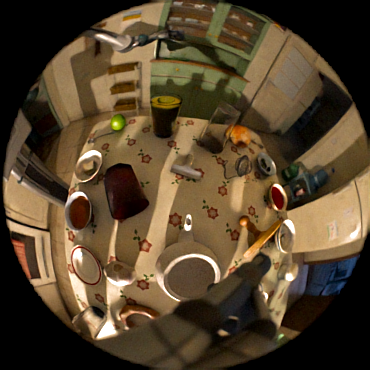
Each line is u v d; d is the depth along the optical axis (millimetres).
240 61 804
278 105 1265
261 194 334
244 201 311
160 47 645
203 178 313
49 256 379
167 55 776
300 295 664
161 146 329
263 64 756
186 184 296
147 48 623
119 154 292
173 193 280
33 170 203
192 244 191
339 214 371
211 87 999
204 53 772
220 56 796
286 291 196
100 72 700
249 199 317
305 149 2578
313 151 1023
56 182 435
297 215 970
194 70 794
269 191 323
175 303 171
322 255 643
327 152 748
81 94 850
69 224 165
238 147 397
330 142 649
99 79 796
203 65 727
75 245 168
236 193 315
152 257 212
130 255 203
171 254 168
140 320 126
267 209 317
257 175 363
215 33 382
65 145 991
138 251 211
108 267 148
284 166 1671
